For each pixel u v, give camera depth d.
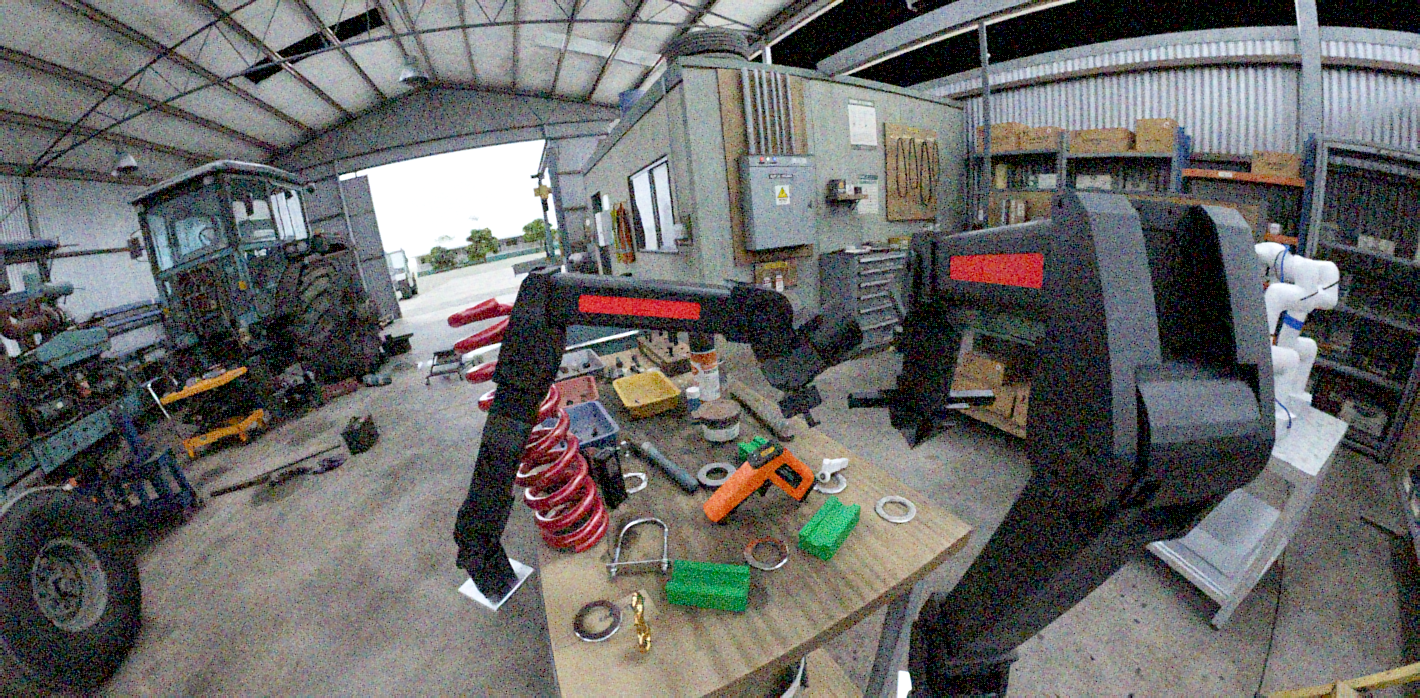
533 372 0.400
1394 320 0.800
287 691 0.977
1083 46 2.577
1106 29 2.332
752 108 2.915
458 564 0.467
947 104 3.766
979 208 4.269
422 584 1.554
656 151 3.444
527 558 1.708
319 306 3.932
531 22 4.934
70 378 1.177
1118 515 0.108
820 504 0.641
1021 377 2.142
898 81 4.622
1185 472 0.093
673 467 0.747
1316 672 0.474
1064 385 0.126
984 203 2.295
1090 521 0.124
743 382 3.380
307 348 3.946
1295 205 1.497
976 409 2.125
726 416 0.825
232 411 3.275
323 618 1.324
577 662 0.416
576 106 10.829
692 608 0.481
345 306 4.786
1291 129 1.335
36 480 1.908
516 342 0.378
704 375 0.976
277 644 1.158
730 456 0.804
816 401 0.560
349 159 8.569
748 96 2.802
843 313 0.441
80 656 0.574
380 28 5.592
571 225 11.947
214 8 2.652
